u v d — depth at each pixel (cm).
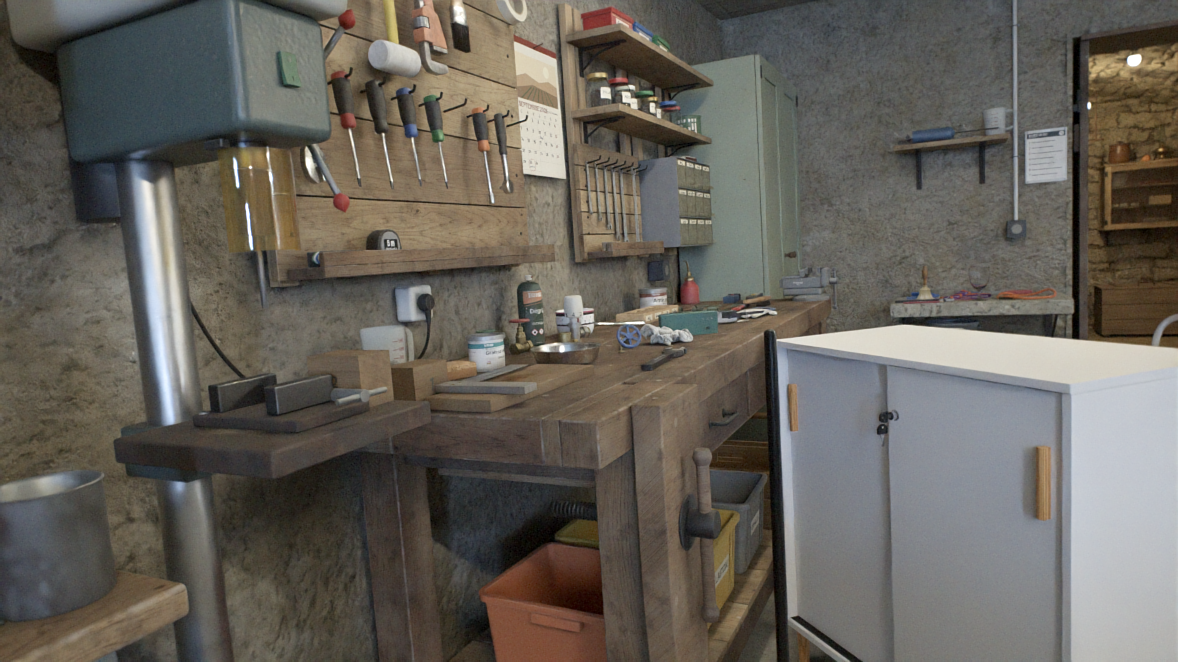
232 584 125.3
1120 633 122.2
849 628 175.8
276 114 84.6
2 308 95.4
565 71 232.3
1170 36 336.0
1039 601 124.0
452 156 173.7
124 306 110.0
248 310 128.6
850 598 174.3
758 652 203.1
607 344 189.8
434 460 139.7
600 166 246.5
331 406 91.5
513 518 205.7
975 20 342.4
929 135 337.2
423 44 156.7
